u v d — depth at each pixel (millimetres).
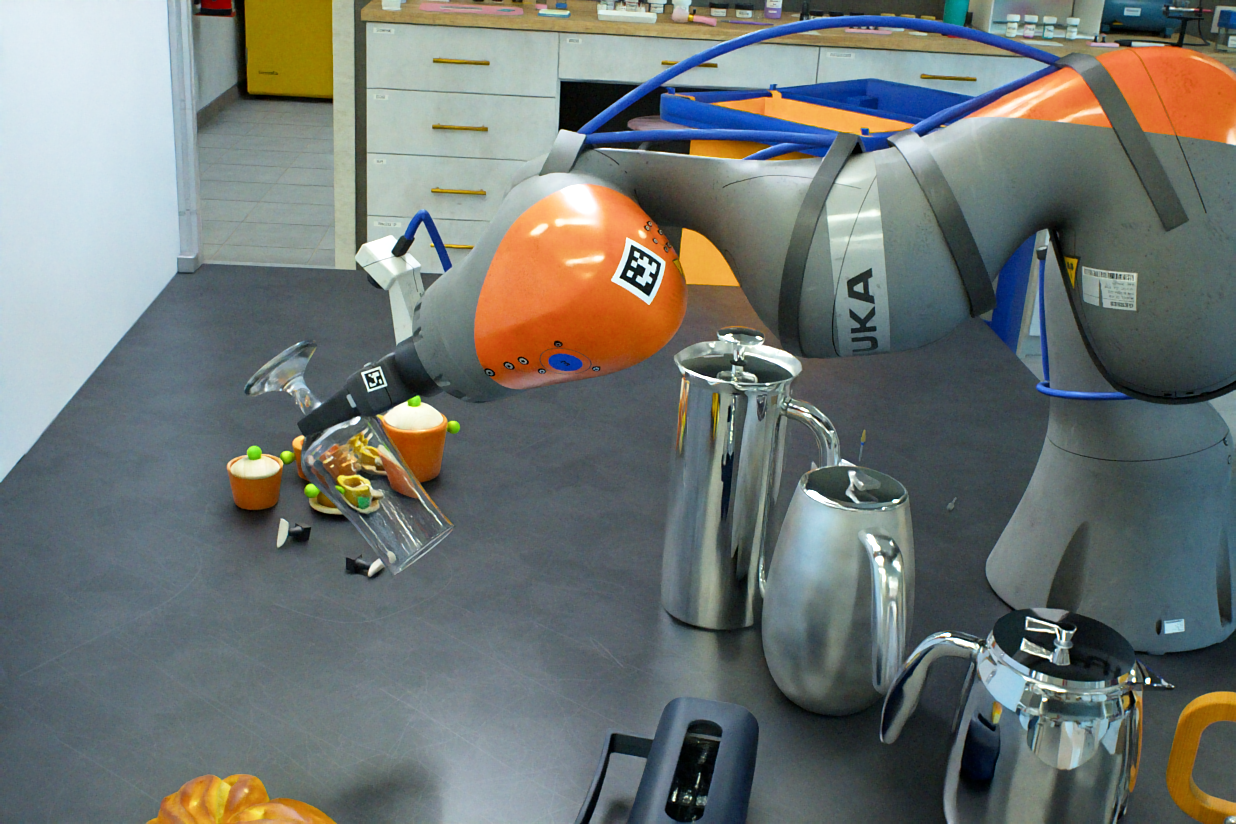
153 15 2091
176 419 1726
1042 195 892
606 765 1061
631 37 4035
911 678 1021
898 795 1108
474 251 988
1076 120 882
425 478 1589
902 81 4099
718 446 1262
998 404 1935
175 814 970
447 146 4135
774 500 1298
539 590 1381
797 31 958
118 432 1680
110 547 1413
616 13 4155
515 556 1444
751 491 1278
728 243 965
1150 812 1106
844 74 4088
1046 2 4527
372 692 1200
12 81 1527
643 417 1818
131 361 1902
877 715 1211
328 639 1275
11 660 1215
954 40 4087
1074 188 889
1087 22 4423
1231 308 867
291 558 1413
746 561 1304
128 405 1759
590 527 1515
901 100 3111
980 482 1684
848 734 1182
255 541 1442
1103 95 880
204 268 2320
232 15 6865
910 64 4082
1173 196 861
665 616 1347
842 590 1140
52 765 1084
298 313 2131
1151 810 1108
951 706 1230
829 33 4075
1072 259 919
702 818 947
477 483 1603
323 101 7983
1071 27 4225
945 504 1621
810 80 4091
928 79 4099
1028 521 1401
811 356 963
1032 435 1835
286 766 1099
